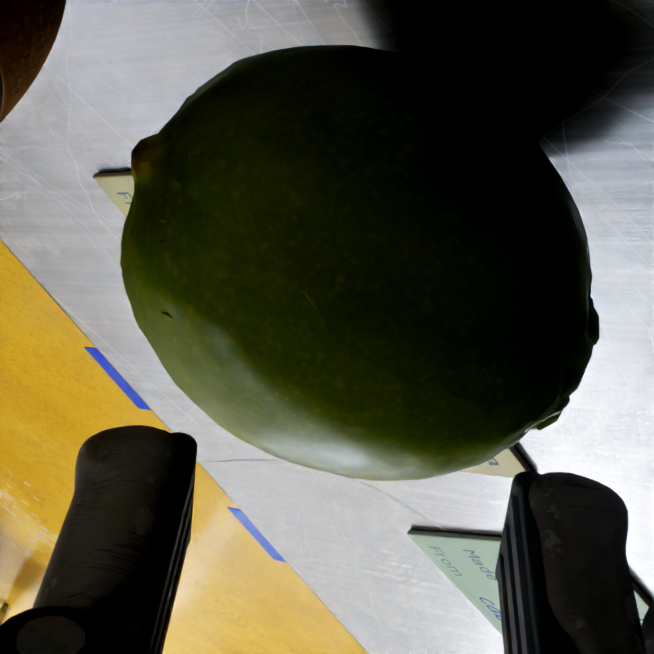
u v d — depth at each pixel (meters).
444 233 0.230
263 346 0.233
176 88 0.309
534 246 0.238
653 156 0.255
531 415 0.247
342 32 0.270
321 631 3.403
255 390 0.237
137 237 0.243
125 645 0.174
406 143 0.233
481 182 0.235
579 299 0.245
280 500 0.437
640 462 0.328
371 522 0.418
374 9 0.262
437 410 0.237
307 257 0.229
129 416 3.030
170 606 0.193
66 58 0.320
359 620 0.477
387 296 0.229
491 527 0.385
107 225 0.366
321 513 0.430
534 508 0.197
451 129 0.237
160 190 0.242
